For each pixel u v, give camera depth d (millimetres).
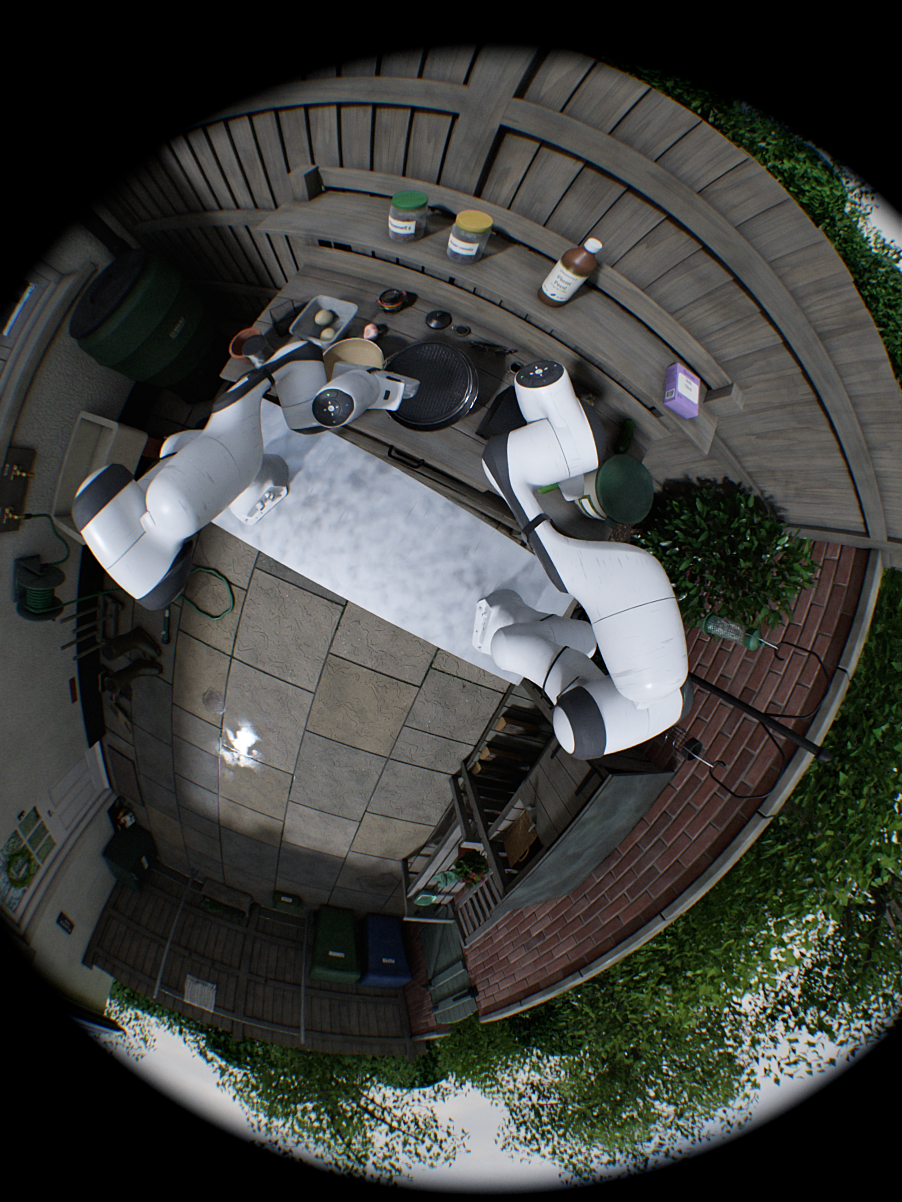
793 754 793
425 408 751
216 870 1934
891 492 422
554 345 746
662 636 314
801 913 573
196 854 1835
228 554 1461
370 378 470
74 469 597
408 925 2642
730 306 375
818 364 326
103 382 531
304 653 1724
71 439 495
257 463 344
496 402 796
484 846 1487
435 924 2245
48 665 705
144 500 233
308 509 823
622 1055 578
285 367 346
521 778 2196
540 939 1308
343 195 278
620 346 586
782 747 848
